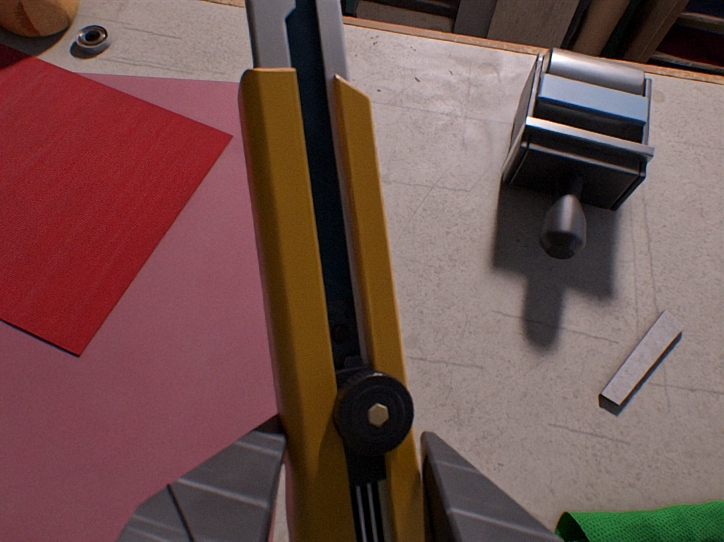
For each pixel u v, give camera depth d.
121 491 0.340
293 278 0.142
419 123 0.479
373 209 0.150
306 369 0.142
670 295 0.417
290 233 0.143
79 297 0.392
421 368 0.383
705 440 0.370
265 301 0.151
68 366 0.372
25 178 0.433
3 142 0.447
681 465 0.362
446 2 1.855
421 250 0.424
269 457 0.128
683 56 1.509
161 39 0.508
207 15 0.524
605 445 0.366
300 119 0.145
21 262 0.402
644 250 0.433
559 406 0.376
